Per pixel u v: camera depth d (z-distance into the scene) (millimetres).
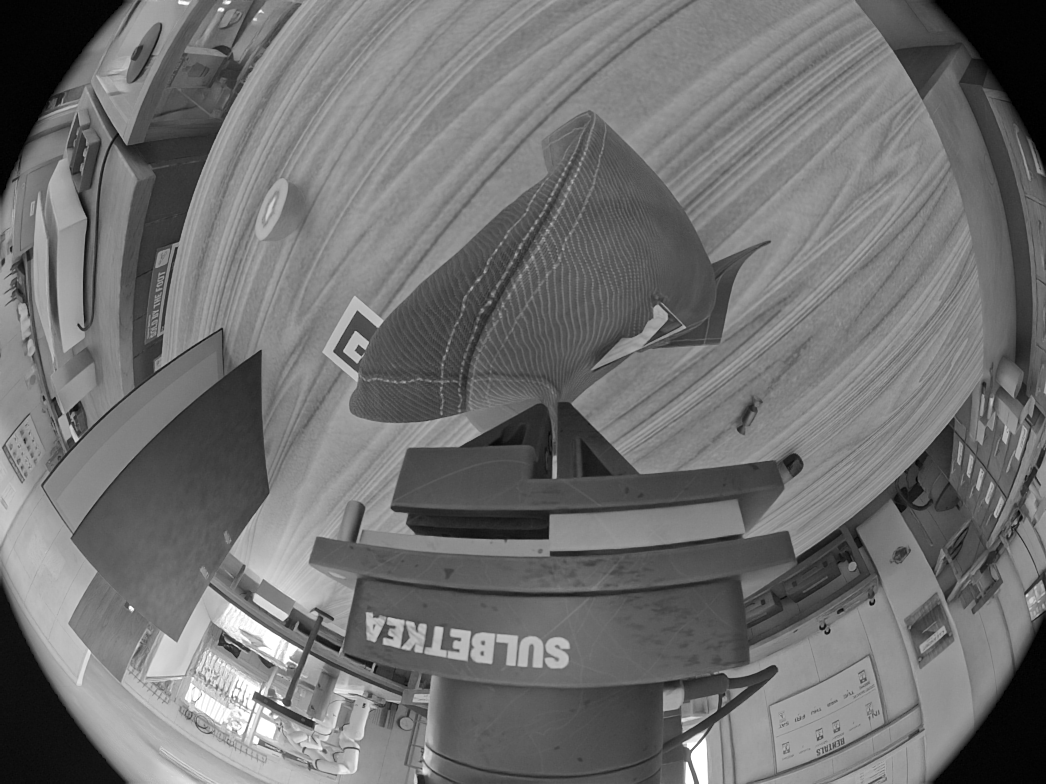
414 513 76
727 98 191
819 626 1335
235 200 257
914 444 330
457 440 380
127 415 196
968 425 455
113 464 177
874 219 210
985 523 516
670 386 327
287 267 296
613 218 98
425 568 63
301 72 192
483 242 95
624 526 67
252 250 286
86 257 217
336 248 285
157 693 1194
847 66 131
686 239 136
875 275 238
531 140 233
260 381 366
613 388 334
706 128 210
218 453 309
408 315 99
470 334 99
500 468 78
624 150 112
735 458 363
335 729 2589
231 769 1124
